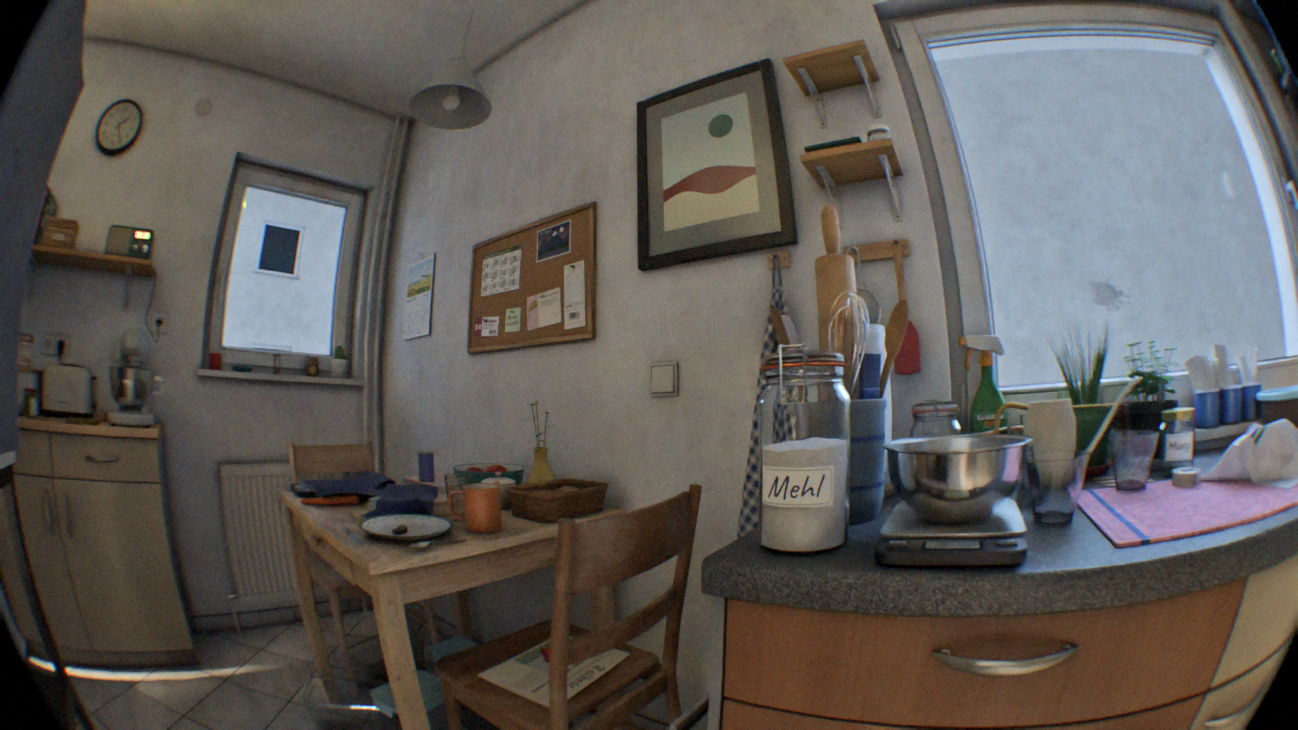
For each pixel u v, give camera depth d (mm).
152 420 995
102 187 890
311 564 1299
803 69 937
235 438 1488
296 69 1557
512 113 1707
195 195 1316
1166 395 579
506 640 1002
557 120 1546
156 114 1062
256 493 1468
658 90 1308
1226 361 466
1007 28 778
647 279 1280
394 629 704
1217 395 451
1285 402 244
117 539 757
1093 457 557
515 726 697
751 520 965
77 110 651
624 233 1335
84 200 815
